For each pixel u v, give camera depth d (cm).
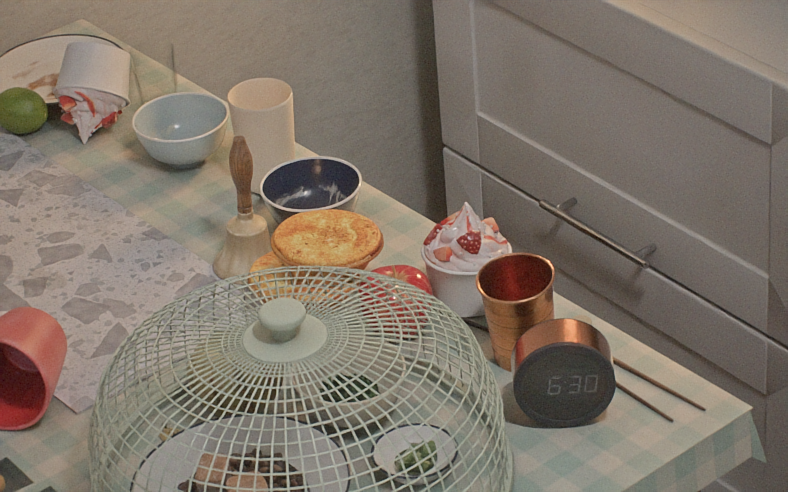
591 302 331.6
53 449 231.5
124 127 283.9
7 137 283.4
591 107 312.9
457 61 334.0
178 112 278.8
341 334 214.8
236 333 216.2
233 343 231.0
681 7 296.8
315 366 211.0
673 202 306.3
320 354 233.7
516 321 231.5
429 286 240.9
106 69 278.8
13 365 241.5
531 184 331.0
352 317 237.2
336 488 218.9
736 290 301.7
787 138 281.4
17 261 260.1
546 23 312.5
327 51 344.1
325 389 208.7
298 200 264.0
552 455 224.9
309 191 264.5
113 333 247.1
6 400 237.7
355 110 352.7
